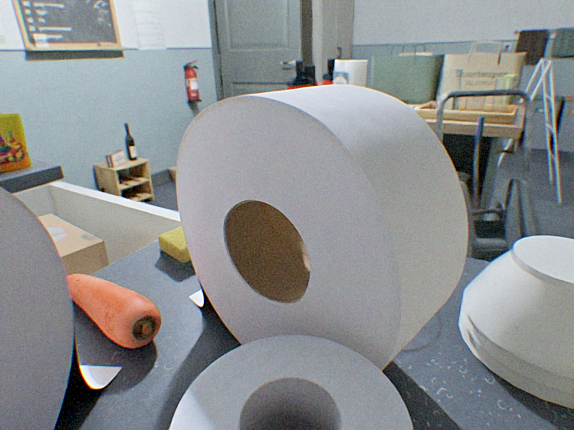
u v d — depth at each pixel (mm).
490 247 1354
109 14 2881
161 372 312
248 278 307
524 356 279
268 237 338
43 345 237
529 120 1294
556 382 272
